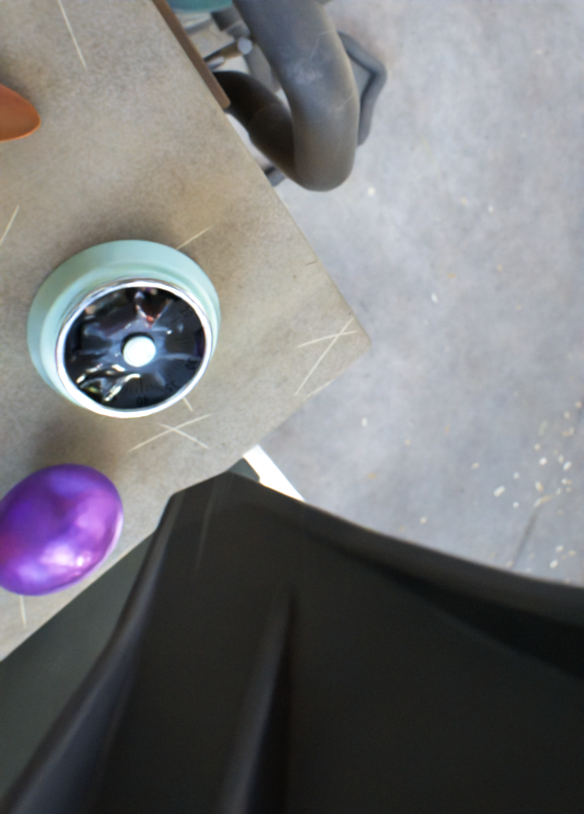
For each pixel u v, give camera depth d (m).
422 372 1.409
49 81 0.221
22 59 0.217
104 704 0.072
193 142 0.248
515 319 1.517
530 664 0.060
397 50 1.238
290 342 0.283
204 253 0.257
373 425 1.370
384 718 0.061
